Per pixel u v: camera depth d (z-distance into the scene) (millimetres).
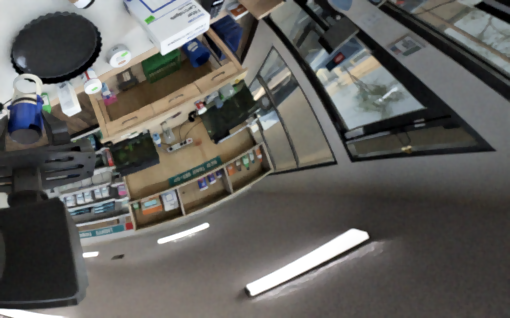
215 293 645
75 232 68
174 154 1581
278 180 1378
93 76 631
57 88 705
